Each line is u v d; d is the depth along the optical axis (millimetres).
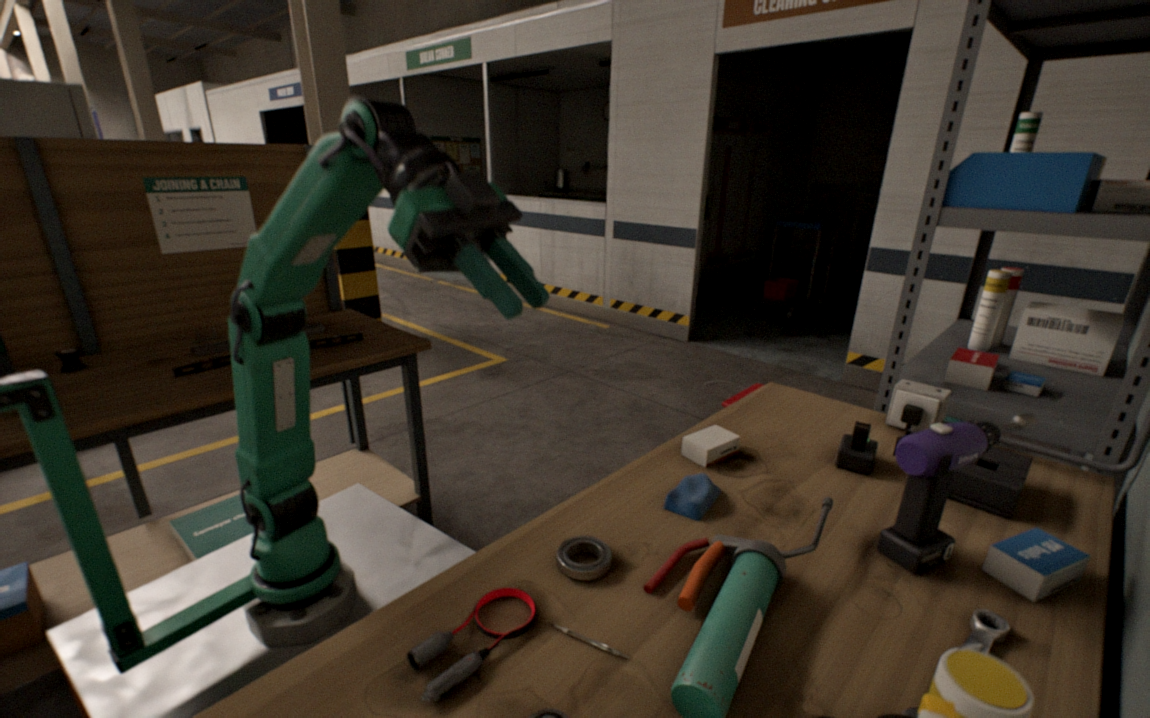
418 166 474
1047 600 753
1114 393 1324
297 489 873
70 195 1638
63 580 1681
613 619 712
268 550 864
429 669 639
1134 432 1195
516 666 644
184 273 1892
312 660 648
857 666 650
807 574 795
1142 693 570
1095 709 602
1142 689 574
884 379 1363
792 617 719
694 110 4197
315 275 694
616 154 4799
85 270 1705
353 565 1075
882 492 997
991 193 1140
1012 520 923
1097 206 1110
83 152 1634
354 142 501
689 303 4666
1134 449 990
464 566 802
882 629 702
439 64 6147
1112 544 999
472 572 790
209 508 1934
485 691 613
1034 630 704
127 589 1649
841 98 7169
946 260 3319
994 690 362
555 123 10545
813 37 3514
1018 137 1617
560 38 4902
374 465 2334
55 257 1632
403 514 1231
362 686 617
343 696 605
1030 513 942
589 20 4645
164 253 1837
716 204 6190
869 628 703
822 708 599
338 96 3990
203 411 1507
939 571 804
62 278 1655
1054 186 1071
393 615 714
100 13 16685
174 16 15837
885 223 3498
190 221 1865
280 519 845
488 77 5721
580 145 10372
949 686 370
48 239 1612
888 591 765
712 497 953
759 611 664
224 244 1954
